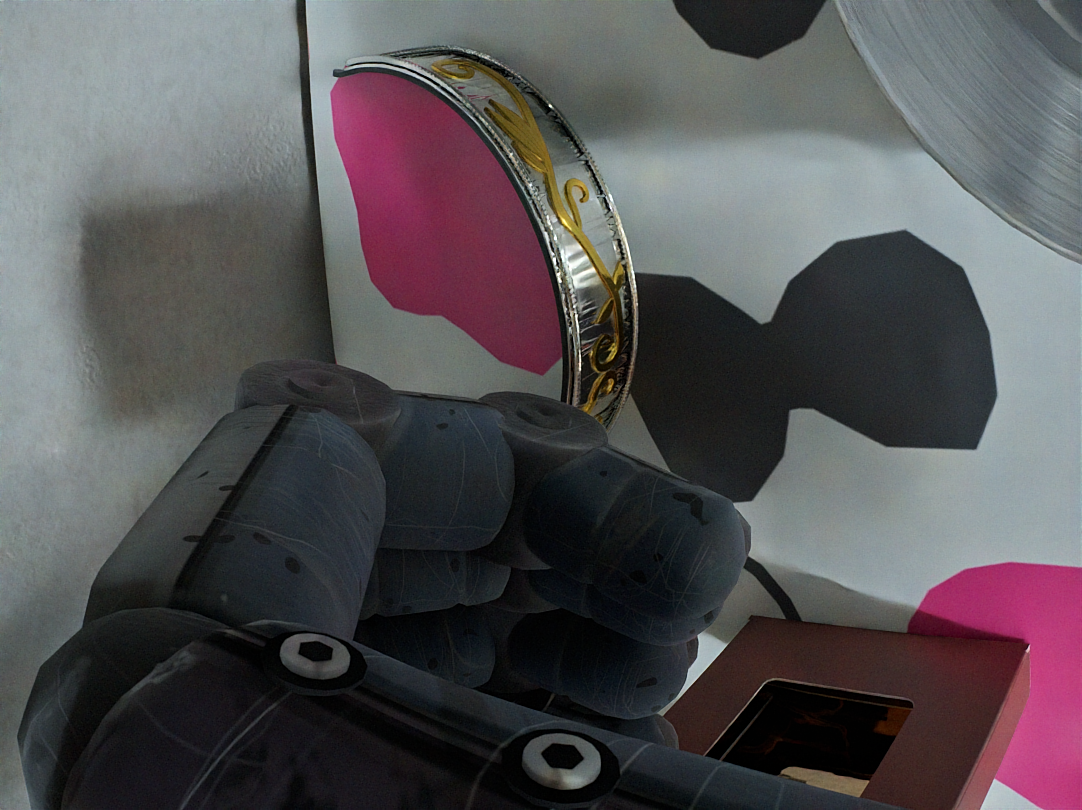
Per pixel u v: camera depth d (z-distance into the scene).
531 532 0.063
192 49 0.251
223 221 0.287
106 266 0.257
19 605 0.270
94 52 0.225
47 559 0.275
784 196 0.183
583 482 0.061
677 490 0.060
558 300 0.202
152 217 0.264
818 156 0.173
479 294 0.263
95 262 0.254
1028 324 0.156
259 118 0.282
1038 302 0.153
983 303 0.161
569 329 0.205
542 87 0.214
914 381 0.179
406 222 0.272
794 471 0.211
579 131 0.212
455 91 0.197
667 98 0.192
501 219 0.243
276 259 0.312
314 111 0.280
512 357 0.264
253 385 0.056
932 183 0.158
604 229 0.211
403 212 0.271
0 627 0.265
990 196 0.083
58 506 0.272
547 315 0.247
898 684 0.187
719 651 0.256
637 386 0.235
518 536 0.064
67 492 0.274
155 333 0.282
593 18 0.195
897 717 0.198
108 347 0.269
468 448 0.060
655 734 0.085
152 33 0.237
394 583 0.071
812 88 0.167
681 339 0.219
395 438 0.058
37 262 0.237
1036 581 0.175
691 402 0.225
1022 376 0.161
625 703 0.079
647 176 0.205
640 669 0.078
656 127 0.197
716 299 0.206
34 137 0.220
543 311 0.247
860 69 0.158
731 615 0.246
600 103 0.204
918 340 0.175
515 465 0.062
